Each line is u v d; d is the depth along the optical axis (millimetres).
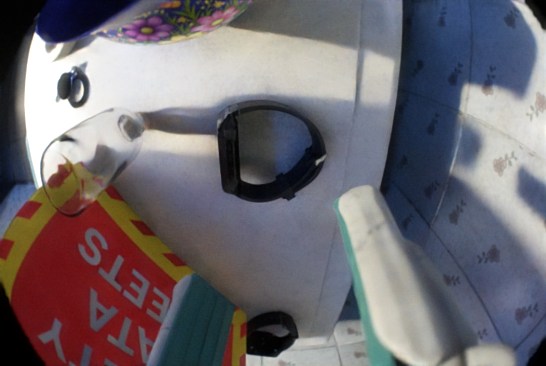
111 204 172
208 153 180
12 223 63
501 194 166
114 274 142
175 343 61
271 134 177
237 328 242
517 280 125
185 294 78
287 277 248
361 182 204
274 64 153
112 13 83
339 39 147
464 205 225
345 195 66
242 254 228
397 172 390
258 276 245
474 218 206
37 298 62
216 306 86
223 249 224
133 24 55
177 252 223
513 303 120
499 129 164
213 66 150
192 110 163
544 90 86
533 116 111
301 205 207
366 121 179
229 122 133
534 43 73
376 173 201
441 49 235
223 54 147
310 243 228
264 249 227
